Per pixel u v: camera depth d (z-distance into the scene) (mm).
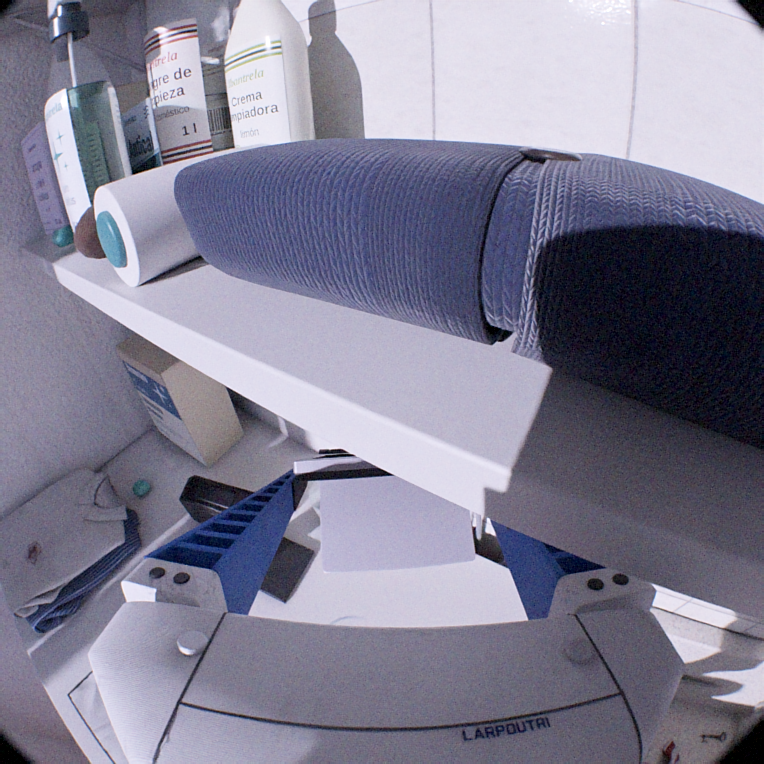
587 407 79
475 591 423
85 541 415
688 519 53
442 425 78
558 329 65
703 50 115
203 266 167
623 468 65
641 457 66
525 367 92
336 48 253
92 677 301
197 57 218
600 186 55
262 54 199
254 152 99
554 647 51
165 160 273
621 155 193
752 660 261
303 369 96
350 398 86
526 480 66
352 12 224
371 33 231
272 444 646
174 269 169
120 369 598
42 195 340
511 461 69
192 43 208
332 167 79
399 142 88
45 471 500
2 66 228
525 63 192
